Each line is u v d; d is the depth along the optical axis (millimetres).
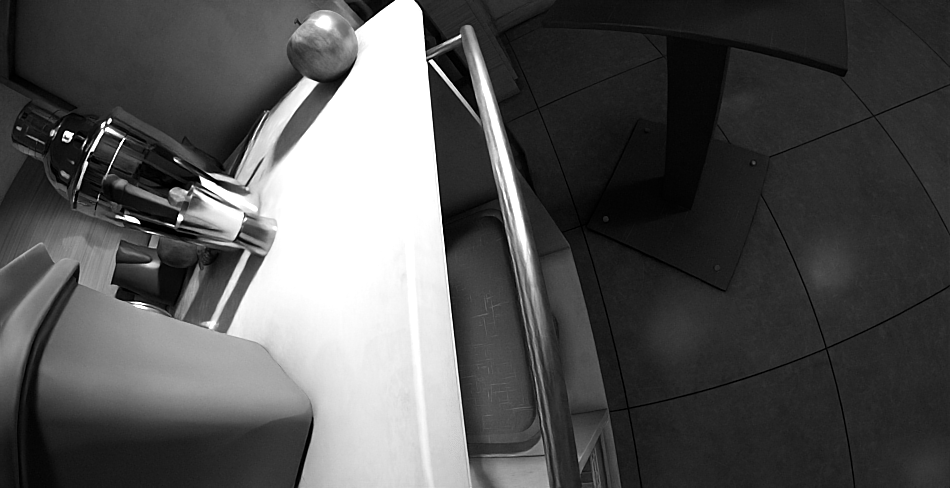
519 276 163
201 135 417
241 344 154
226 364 122
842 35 149
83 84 256
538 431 398
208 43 290
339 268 159
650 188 905
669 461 626
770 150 720
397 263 137
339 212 177
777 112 727
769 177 706
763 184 713
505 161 195
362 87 225
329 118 237
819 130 630
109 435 53
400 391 113
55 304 61
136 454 60
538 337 146
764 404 545
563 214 1057
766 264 655
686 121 524
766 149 729
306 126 262
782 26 189
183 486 74
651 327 787
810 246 589
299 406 124
